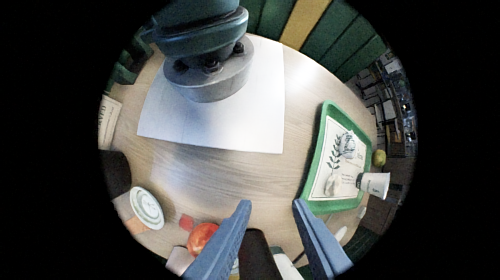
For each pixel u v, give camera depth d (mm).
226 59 101
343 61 415
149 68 120
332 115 199
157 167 115
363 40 215
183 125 124
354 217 206
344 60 404
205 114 133
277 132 152
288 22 325
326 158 181
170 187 117
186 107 127
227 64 100
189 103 128
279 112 157
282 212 153
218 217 129
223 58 96
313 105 192
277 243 142
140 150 108
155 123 111
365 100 1669
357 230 641
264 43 172
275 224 147
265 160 157
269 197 151
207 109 134
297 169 167
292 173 164
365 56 289
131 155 99
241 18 53
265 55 167
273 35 427
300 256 139
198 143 126
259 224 141
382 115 2167
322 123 168
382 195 103
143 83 116
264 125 149
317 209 153
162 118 115
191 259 80
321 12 205
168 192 114
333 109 192
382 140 1872
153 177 110
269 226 144
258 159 155
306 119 183
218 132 134
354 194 202
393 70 1430
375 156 229
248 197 144
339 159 191
